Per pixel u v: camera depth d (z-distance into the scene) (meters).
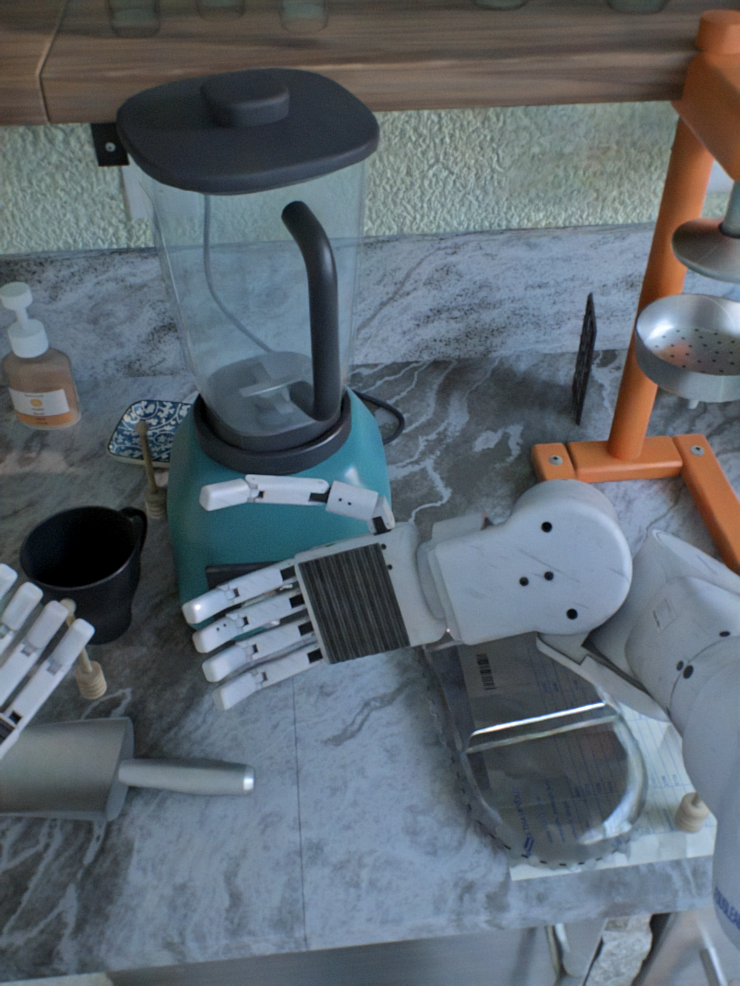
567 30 0.727
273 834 0.698
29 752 0.736
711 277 0.682
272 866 0.681
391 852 0.688
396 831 0.700
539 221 1.034
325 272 0.555
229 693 0.627
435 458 0.993
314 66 0.675
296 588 0.662
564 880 0.674
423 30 0.726
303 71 0.657
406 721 0.766
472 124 0.954
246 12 0.754
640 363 0.763
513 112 0.950
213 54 0.688
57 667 0.627
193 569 0.759
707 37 0.690
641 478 0.967
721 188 0.880
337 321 0.582
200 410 0.758
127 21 0.737
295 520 0.735
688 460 0.960
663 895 0.667
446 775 0.732
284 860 0.684
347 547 0.642
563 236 1.024
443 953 0.753
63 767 0.732
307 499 0.630
